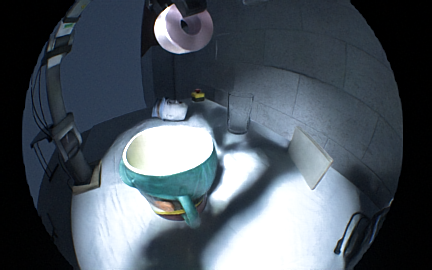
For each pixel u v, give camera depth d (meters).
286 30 0.351
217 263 0.143
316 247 0.123
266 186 0.295
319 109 0.377
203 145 0.225
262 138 0.486
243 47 0.587
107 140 0.439
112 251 0.114
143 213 0.217
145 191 0.137
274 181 0.307
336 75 0.262
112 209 0.202
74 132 0.199
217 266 0.138
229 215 0.233
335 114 0.318
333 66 0.258
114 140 0.442
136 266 0.108
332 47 0.222
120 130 0.514
